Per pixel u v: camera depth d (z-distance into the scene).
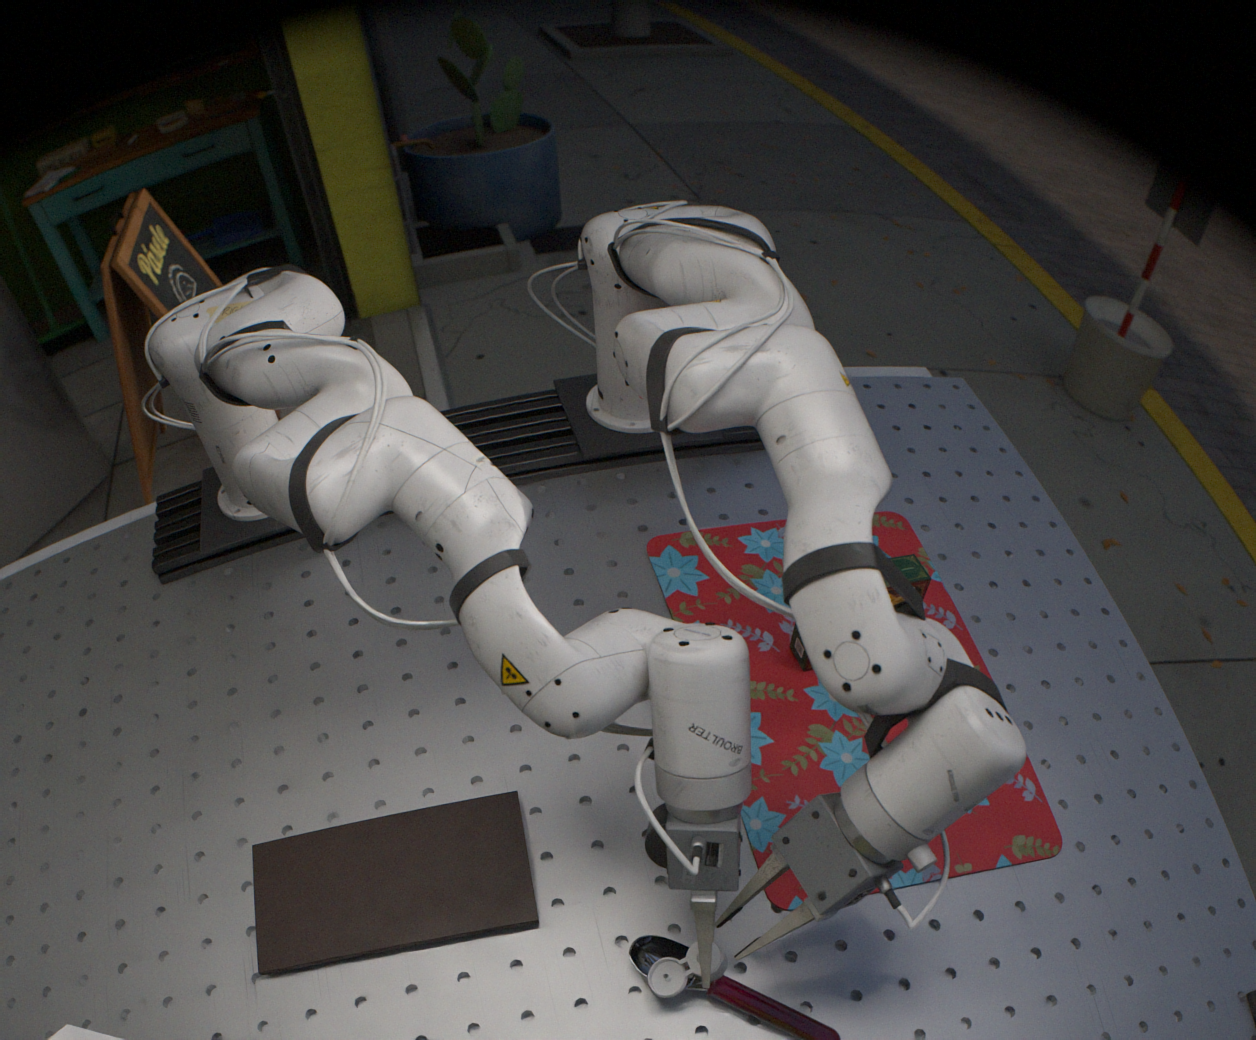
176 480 2.233
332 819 0.964
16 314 1.539
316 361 0.646
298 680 0.995
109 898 0.947
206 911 0.936
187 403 0.817
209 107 1.795
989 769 0.584
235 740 0.982
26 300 2.389
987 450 1.044
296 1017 0.904
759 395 0.567
